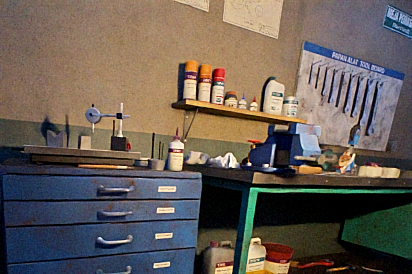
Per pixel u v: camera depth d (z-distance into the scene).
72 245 0.951
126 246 1.038
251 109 1.712
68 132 1.381
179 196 1.084
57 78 1.306
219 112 1.630
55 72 1.297
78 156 1.007
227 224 1.946
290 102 1.780
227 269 1.630
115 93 1.432
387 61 2.258
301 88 1.923
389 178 1.365
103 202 0.963
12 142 1.289
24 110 1.280
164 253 1.116
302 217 2.264
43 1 1.217
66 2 1.253
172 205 1.080
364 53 2.127
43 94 1.297
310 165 0.962
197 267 1.922
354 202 2.285
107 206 0.972
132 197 1.003
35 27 1.226
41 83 1.284
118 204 0.987
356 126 1.500
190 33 1.524
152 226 1.065
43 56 1.263
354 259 2.331
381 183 1.347
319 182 1.155
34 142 1.328
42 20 1.231
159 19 1.439
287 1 1.736
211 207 1.855
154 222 1.064
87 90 1.373
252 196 1.070
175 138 1.098
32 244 0.895
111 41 1.367
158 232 1.082
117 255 1.032
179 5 1.465
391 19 2.158
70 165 0.997
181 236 1.131
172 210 1.085
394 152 2.597
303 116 1.990
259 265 1.740
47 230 0.905
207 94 1.531
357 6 1.987
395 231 2.041
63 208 0.911
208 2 1.524
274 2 1.696
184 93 1.498
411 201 1.952
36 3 1.209
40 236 0.900
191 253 1.172
